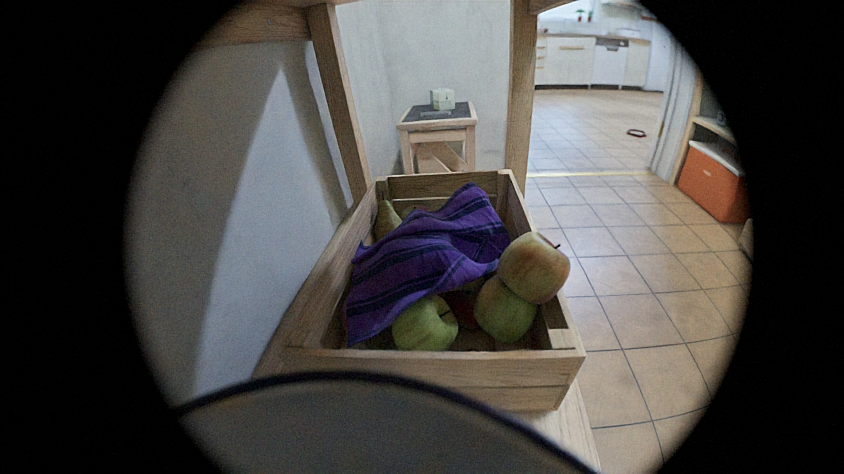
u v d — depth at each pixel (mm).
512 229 548
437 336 300
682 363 638
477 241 471
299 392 123
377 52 1105
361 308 368
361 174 713
